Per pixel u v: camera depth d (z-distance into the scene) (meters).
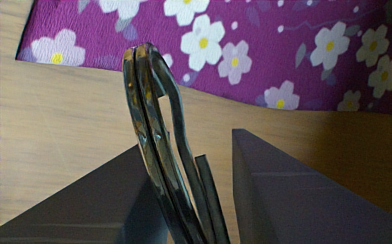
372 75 0.560
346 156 0.576
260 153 0.111
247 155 0.110
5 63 0.401
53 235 0.089
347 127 0.566
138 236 0.100
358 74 0.551
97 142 0.450
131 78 0.098
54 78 0.420
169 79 0.117
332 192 0.097
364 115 0.572
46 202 0.097
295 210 0.093
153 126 0.094
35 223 0.092
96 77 0.434
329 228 0.089
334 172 0.575
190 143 0.489
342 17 0.524
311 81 0.528
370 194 0.607
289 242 0.086
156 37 0.446
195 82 0.473
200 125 0.488
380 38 0.552
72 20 0.413
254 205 0.103
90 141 0.447
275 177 0.103
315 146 0.554
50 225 0.092
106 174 0.105
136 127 0.095
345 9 0.523
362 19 0.536
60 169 0.442
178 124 0.121
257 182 0.101
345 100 0.553
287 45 0.505
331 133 0.558
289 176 0.103
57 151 0.437
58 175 0.442
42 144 0.430
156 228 0.112
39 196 0.440
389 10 0.548
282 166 0.106
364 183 0.599
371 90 0.565
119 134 0.456
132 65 0.100
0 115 0.410
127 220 0.094
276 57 0.503
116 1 0.424
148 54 0.102
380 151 0.596
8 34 0.397
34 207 0.096
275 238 0.089
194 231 0.095
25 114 0.418
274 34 0.496
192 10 0.454
